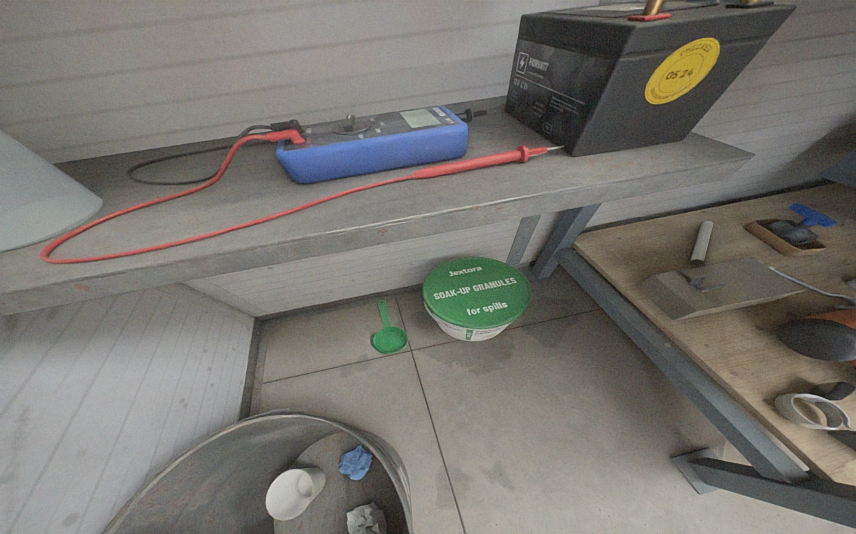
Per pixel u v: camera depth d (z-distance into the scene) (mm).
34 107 264
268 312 753
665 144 224
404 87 318
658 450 507
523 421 558
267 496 442
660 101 187
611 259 601
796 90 450
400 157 218
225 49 256
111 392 374
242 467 426
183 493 352
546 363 637
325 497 496
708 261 575
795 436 360
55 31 224
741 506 448
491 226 613
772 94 447
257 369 683
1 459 268
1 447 270
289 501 468
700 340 459
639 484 477
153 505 323
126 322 425
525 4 274
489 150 242
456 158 232
